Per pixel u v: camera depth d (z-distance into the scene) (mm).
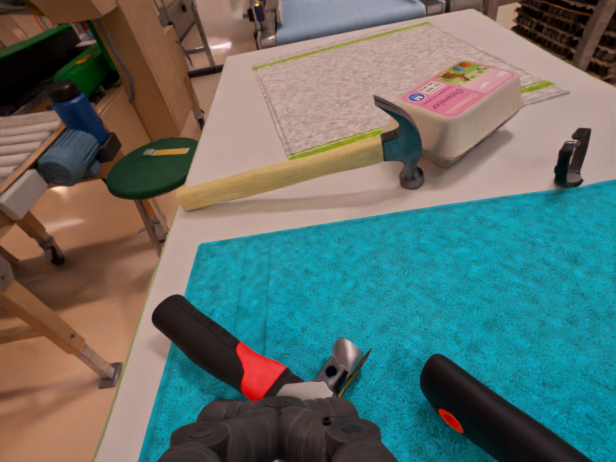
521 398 232
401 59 675
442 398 204
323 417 122
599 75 1684
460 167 422
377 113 540
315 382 238
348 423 117
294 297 320
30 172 1018
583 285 283
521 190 377
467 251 326
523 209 352
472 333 270
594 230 319
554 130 444
